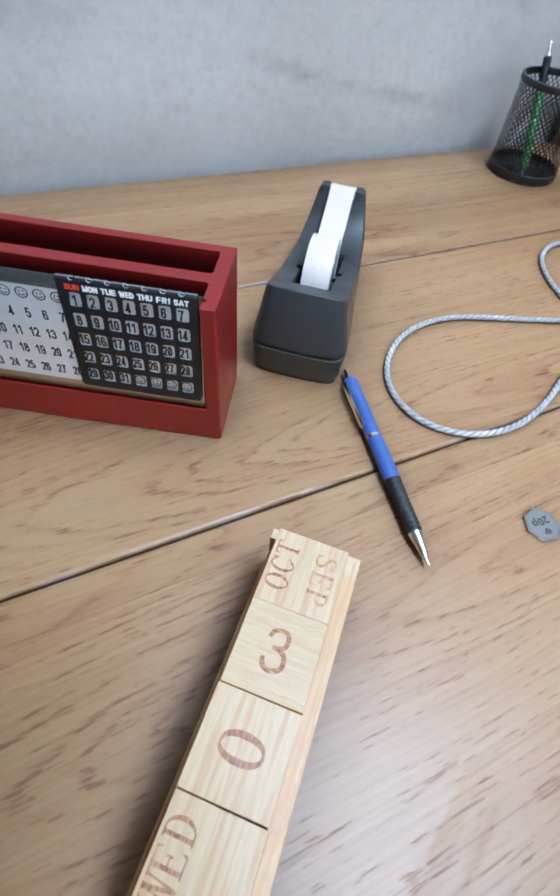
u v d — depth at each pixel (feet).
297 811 0.612
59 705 0.659
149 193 1.552
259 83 1.577
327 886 0.571
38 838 0.573
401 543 0.861
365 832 0.606
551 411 1.111
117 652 0.707
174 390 0.866
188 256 0.837
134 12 1.319
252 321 1.204
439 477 0.960
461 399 1.104
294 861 0.582
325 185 1.239
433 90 1.845
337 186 1.241
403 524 0.868
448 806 0.631
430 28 1.672
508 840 0.615
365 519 0.885
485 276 1.438
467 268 1.456
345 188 1.238
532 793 0.648
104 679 0.683
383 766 0.651
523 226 1.659
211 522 0.852
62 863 0.562
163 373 0.838
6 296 0.762
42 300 0.761
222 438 0.968
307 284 1.076
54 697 0.664
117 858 0.569
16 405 0.953
